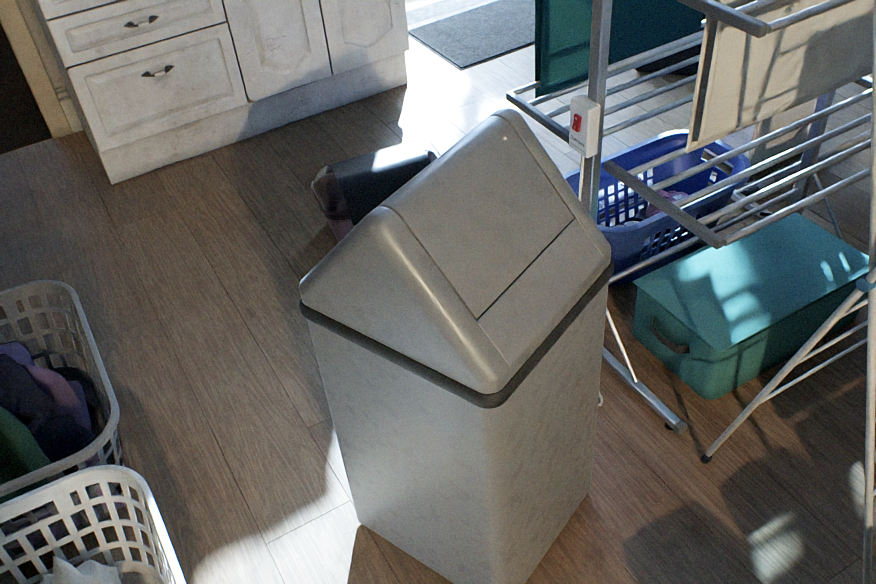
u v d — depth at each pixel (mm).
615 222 2298
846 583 1524
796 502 1656
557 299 1183
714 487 1696
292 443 1862
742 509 1653
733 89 1428
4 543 1490
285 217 2507
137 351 2121
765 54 1419
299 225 2472
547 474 1420
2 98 3236
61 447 1695
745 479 1704
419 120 2874
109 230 2525
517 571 1485
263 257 2370
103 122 2536
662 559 1586
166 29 2468
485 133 1182
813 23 1438
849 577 1532
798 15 1212
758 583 1536
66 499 1512
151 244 2456
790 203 2194
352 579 1604
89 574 1530
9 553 1638
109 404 1666
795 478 1697
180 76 2572
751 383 1892
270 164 2735
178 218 2545
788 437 1774
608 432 1819
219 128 2792
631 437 1805
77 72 2408
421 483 1391
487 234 1136
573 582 1565
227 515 1733
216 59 2600
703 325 1794
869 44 1555
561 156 2641
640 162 2243
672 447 1777
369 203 2271
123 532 1591
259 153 2791
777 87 1485
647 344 1973
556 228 1214
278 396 1970
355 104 2992
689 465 1740
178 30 2488
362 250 1082
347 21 2756
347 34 2786
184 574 1639
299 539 1678
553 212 1217
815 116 1740
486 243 1132
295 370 2029
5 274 2401
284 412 1932
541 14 1819
